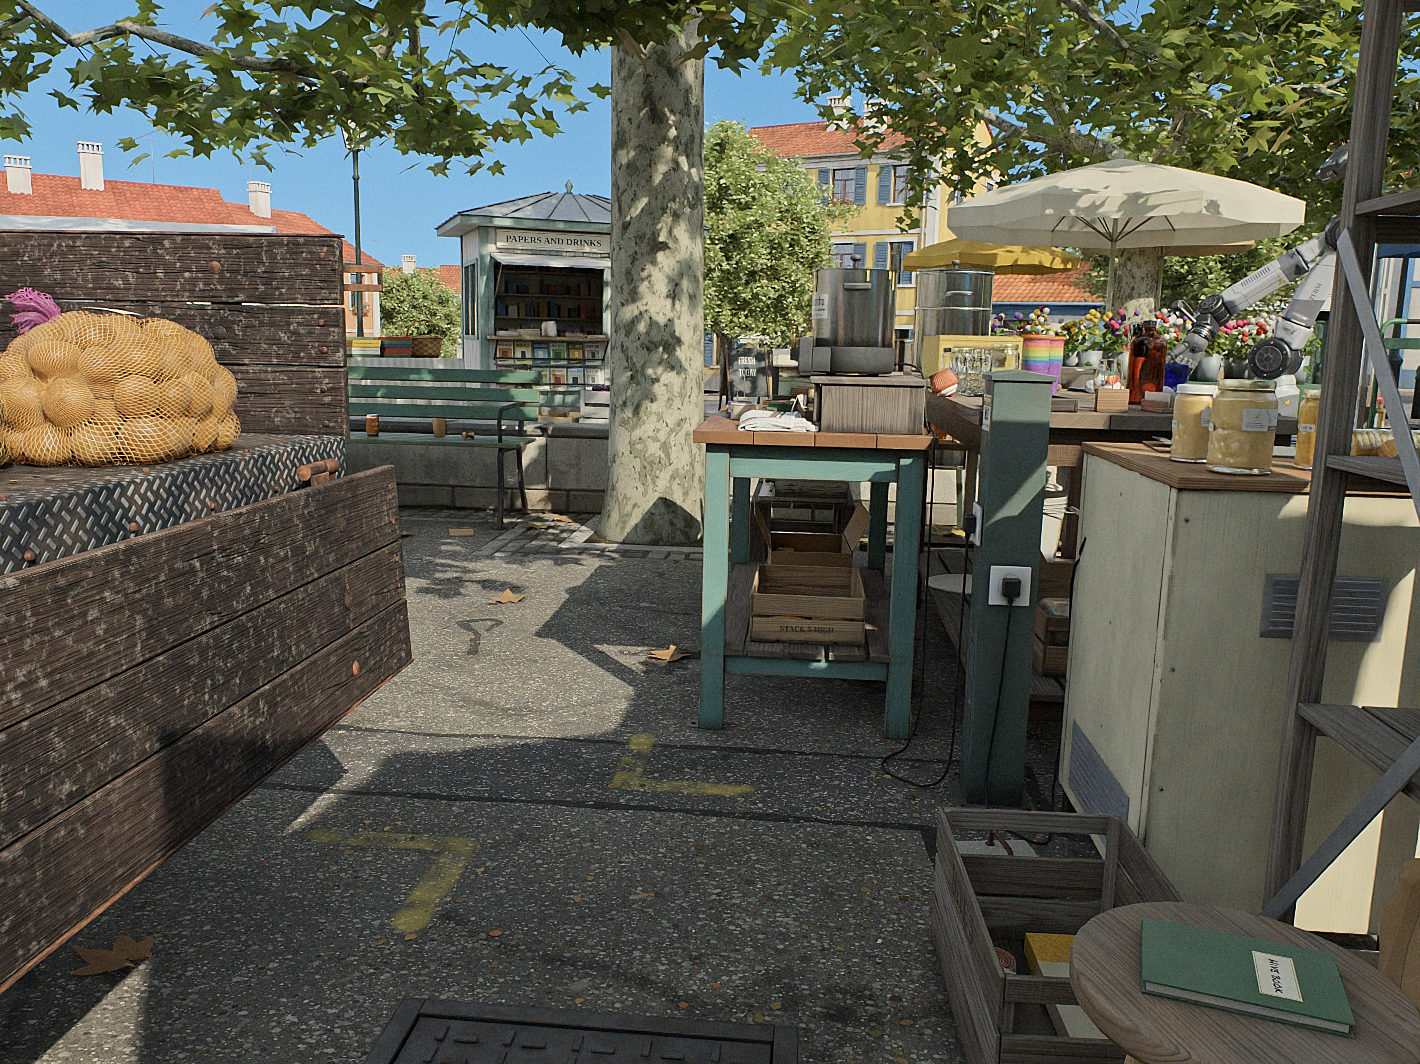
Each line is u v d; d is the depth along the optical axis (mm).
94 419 1420
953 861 1674
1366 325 1418
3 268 1921
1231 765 1754
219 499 1505
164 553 1240
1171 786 1769
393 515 1918
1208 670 1733
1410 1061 912
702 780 2519
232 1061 1515
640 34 4527
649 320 5336
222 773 1346
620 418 5465
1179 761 1761
